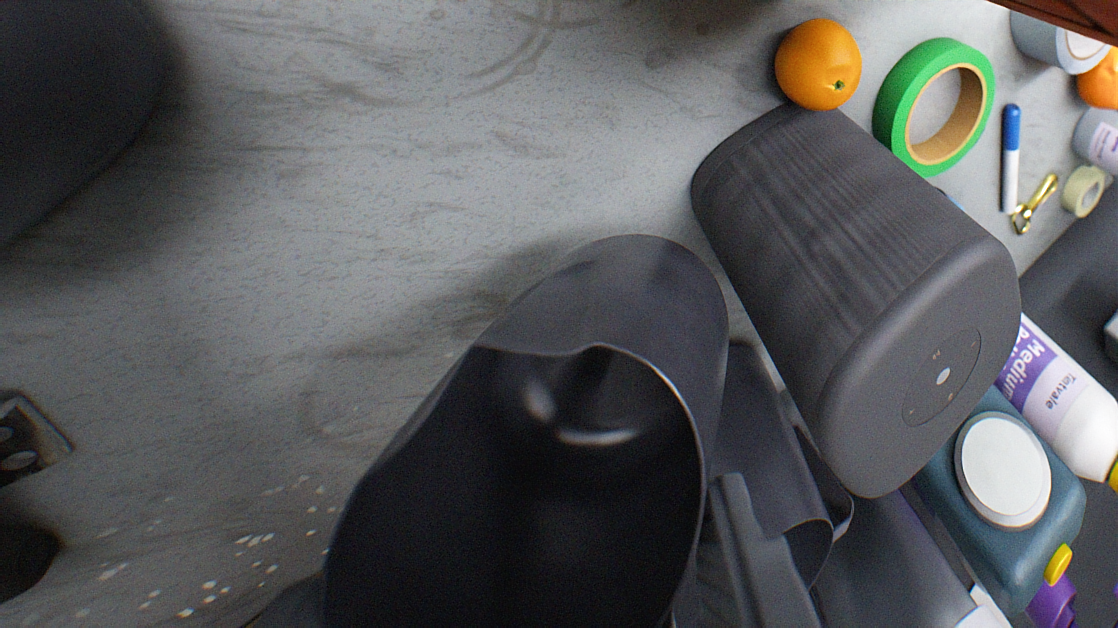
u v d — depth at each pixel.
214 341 0.184
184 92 0.163
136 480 0.182
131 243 0.166
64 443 0.168
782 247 0.219
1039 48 0.410
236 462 0.198
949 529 0.265
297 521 0.216
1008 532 0.245
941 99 0.398
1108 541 0.387
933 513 0.353
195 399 0.186
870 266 0.200
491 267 0.234
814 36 0.265
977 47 0.407
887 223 0.215
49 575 0.176
